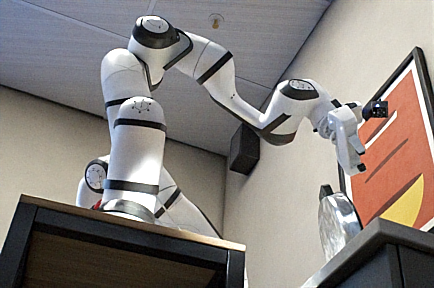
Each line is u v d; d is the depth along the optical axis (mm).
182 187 3452
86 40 3128
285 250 2499
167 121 3527
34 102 3416
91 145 3385
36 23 3068
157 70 1594
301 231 2411
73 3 2966
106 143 3435
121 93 1422
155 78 1616
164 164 3505
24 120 3313
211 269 1033
